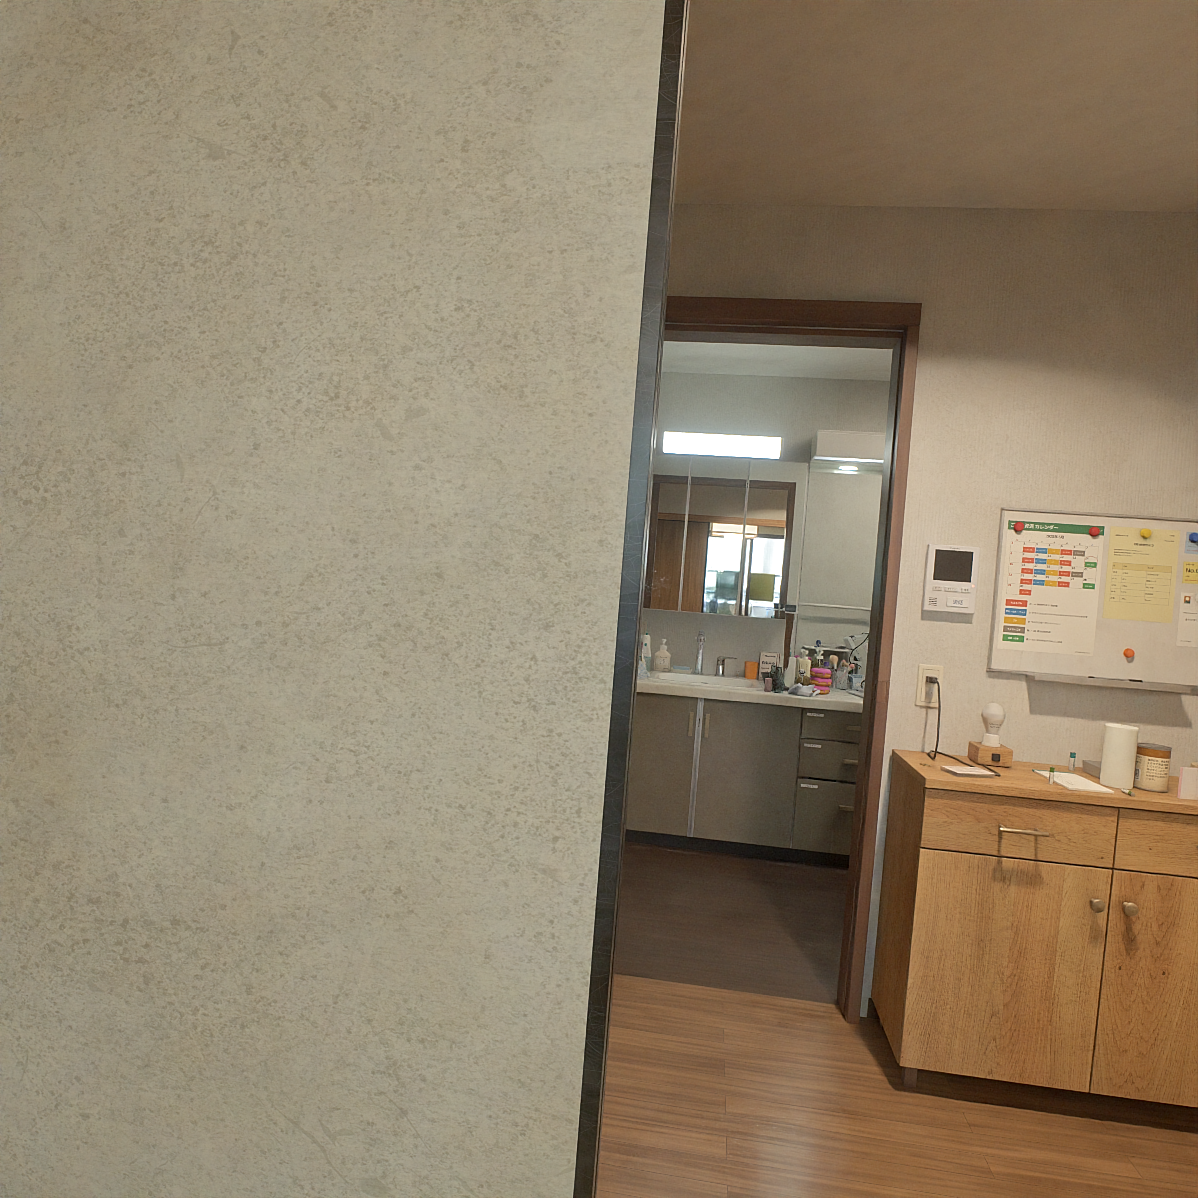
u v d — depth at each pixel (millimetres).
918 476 2279
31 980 814
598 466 722
